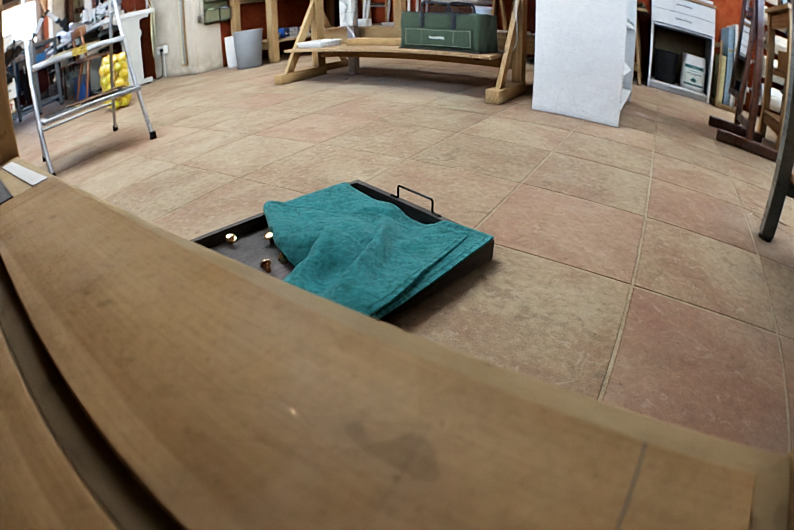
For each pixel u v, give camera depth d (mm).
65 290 194
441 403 140
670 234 813
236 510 104
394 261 665
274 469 118
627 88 2083
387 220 770
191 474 113
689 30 2419
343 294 571
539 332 581
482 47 1772
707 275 681
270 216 786
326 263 656
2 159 574
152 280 202
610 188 1010
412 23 1863
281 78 2321
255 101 1971
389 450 125
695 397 452
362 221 782
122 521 109
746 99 2741
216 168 1165
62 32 4154
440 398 142
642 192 998
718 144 1534
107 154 1443
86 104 1274
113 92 1378
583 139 1370
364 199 870
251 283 199
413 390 145
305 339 167
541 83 1650
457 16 1728
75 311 179
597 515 99
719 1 2440
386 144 1274
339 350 162
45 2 4914
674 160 1252
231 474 115
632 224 848
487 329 591
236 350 161
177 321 175
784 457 112
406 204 834
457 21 1740
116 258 221
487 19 1728
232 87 2460
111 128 1882
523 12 1773
